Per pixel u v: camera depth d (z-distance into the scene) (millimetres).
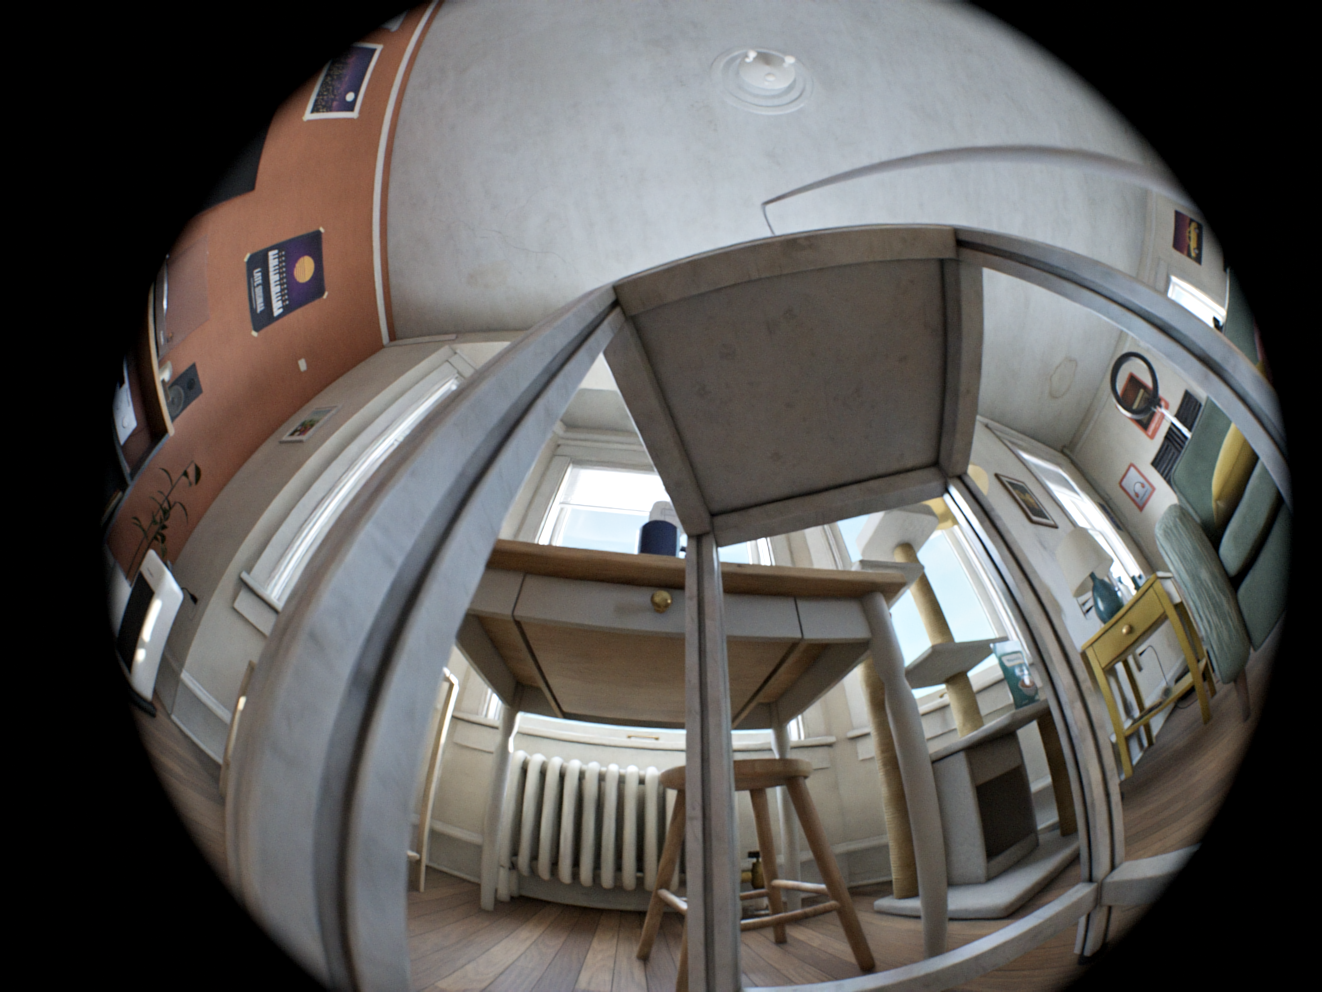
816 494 523
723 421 448
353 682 53
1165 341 61
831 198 1496
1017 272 179
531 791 854
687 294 306
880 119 1017
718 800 281
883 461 488
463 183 1260
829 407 432
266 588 625
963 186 1224
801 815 493
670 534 661
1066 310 1637
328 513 997
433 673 72
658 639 579
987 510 400
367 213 1050
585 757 1111
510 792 833
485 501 107
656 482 2483
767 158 1344
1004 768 548
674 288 302
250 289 483
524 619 537
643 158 1346
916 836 344
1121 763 437
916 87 728
